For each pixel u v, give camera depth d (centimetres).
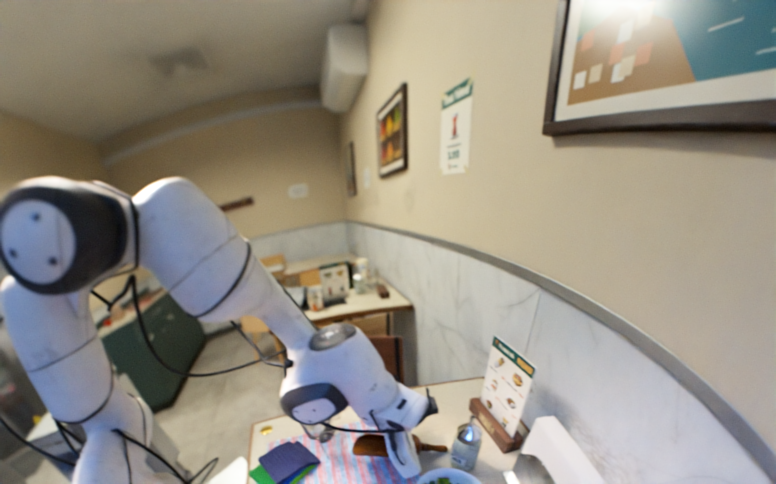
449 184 60.8
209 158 134.5
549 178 31.9
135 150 91.2
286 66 73.3
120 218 11.1
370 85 65.6
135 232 13.2
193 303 22.9
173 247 16.8
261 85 89.0
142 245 15.1
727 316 17.8
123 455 29.4
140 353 159.3
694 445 28.5
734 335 17.8
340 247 266.5
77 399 20.5
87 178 77.0
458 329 93.0
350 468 61.3
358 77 63.5
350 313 120.4
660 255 22.7
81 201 7.5
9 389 143.4
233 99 95.2
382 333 112.3
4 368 148.2
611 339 38.2
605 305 36.4
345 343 34.3
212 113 98.8
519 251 50.3
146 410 37.8
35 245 6.7
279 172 174.6
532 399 66.3
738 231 11.5
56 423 21.7
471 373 94.1
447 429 68.8
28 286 8.4
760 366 15.9
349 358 35.6
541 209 38.3
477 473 60.5
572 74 13.2
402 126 61.2
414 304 127.1
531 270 49.0
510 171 38.8
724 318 18.3
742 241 11.7
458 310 88.3
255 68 67.1
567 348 49.4
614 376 40.4
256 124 123.7
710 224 14.0
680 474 31.9
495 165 41.3
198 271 20.0
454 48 23.5
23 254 6.5
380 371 40.2
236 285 23.6
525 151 32.1
